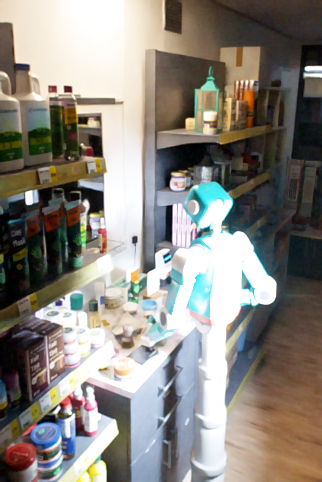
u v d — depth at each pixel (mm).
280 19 3841
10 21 1599
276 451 2678
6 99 1100
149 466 1918
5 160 1119
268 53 3363
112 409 1737
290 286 4963
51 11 1769
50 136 1300
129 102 2348
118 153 2320
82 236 1465
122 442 1753
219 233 1652
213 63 2984
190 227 2527
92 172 1348
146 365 1819
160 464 2024
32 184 1139
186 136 2351
